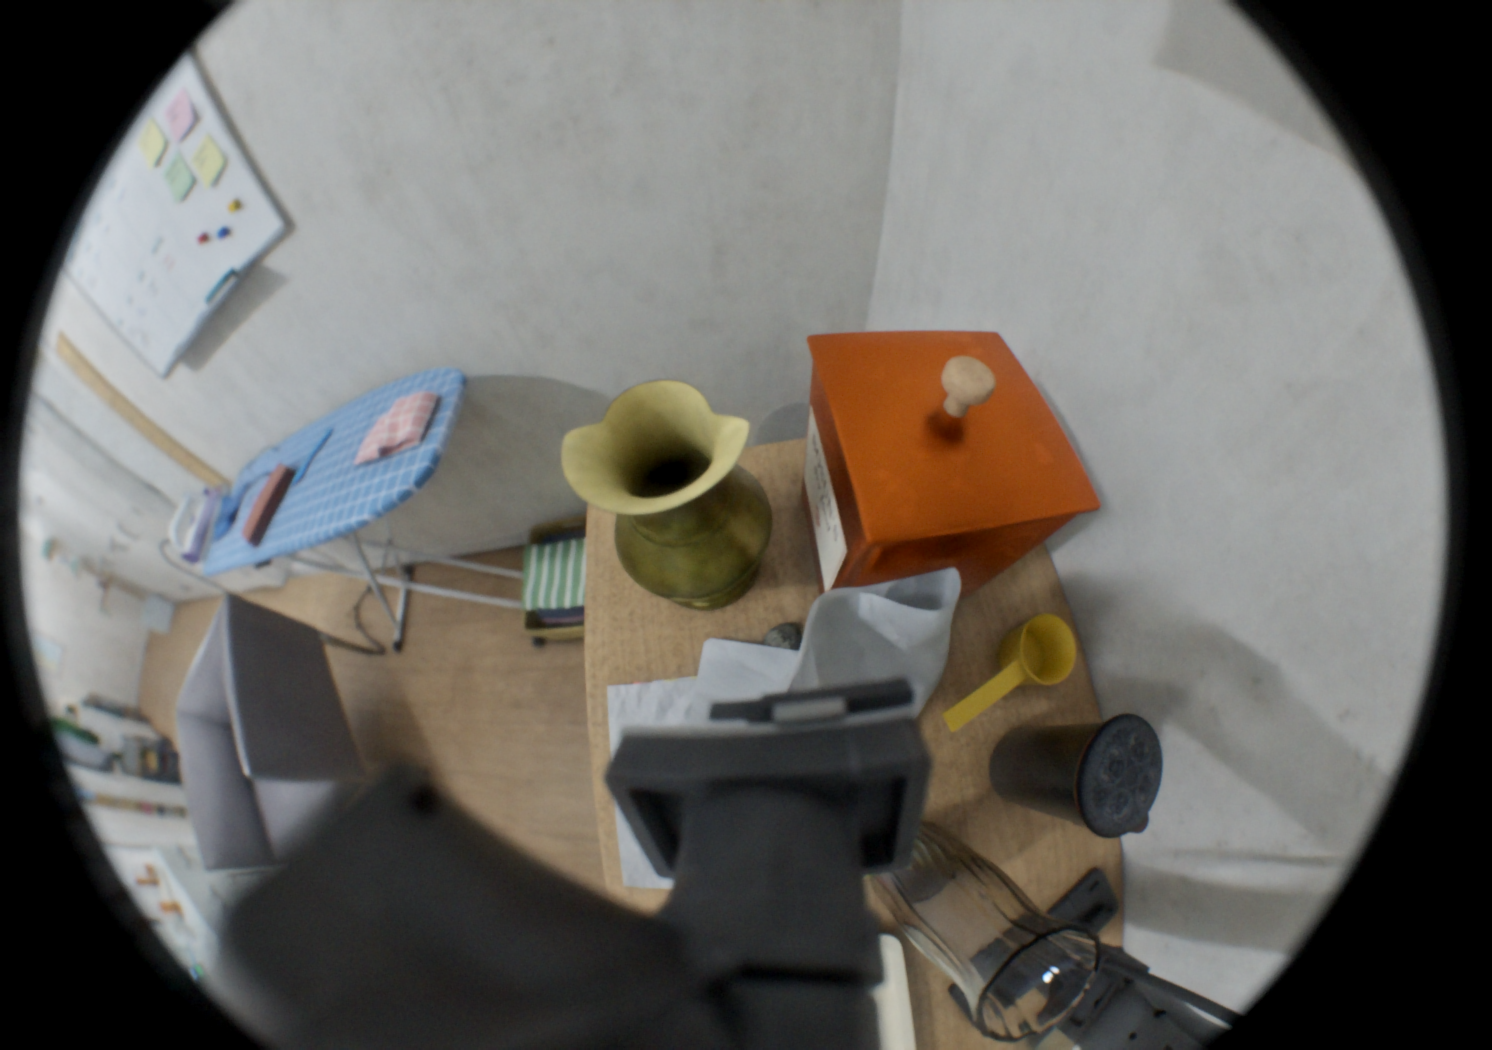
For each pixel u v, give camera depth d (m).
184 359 0.328
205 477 0.622
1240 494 0.127
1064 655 0.269
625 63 0.299
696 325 0.730
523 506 1.200
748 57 0.312
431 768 1.008
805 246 0.599
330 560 1.285
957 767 0.272
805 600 0.362
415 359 0.639
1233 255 0.087
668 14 0.245
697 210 0.522
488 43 0.220
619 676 0.343
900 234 0.518
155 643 1.305
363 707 1.116
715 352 0.797
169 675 1.132
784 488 0.421
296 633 0.849
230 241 0.235
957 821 0.248
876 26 0.260
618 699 0.330
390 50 0.166
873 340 0.240
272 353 0.469
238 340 0.395
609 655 0.353
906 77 0.313
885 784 0.109
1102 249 0.195
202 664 0.507
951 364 0.185
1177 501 0.185
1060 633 0.278
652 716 0.320
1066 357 0.280
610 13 0.231
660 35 0.271
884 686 0.118
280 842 0.463
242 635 0.596
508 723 1.093
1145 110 0.089
